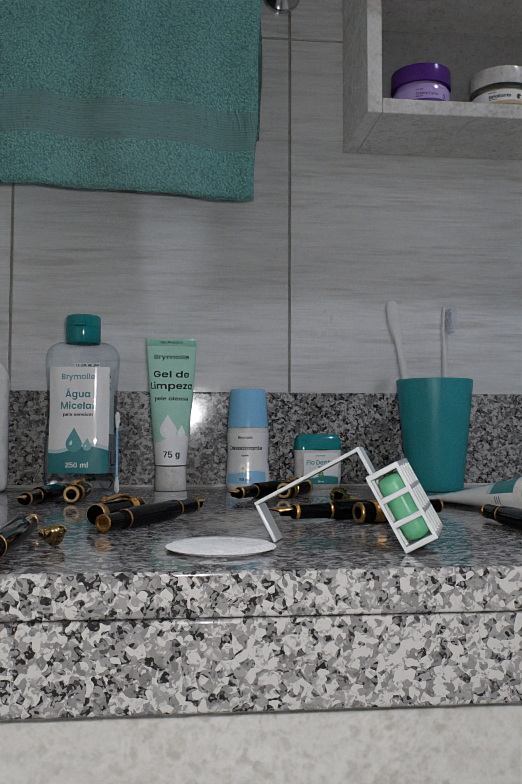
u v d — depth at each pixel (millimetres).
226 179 771
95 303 825
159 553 374
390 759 353
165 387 756
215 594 327
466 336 865
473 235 872
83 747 339
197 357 833
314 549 388
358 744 352
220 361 835
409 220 866
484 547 396
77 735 339
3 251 818
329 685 330
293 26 864
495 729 358
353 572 334
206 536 411
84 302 824
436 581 337
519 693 338
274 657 328
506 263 874
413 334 859
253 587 329
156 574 326
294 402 819
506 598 340
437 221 869
